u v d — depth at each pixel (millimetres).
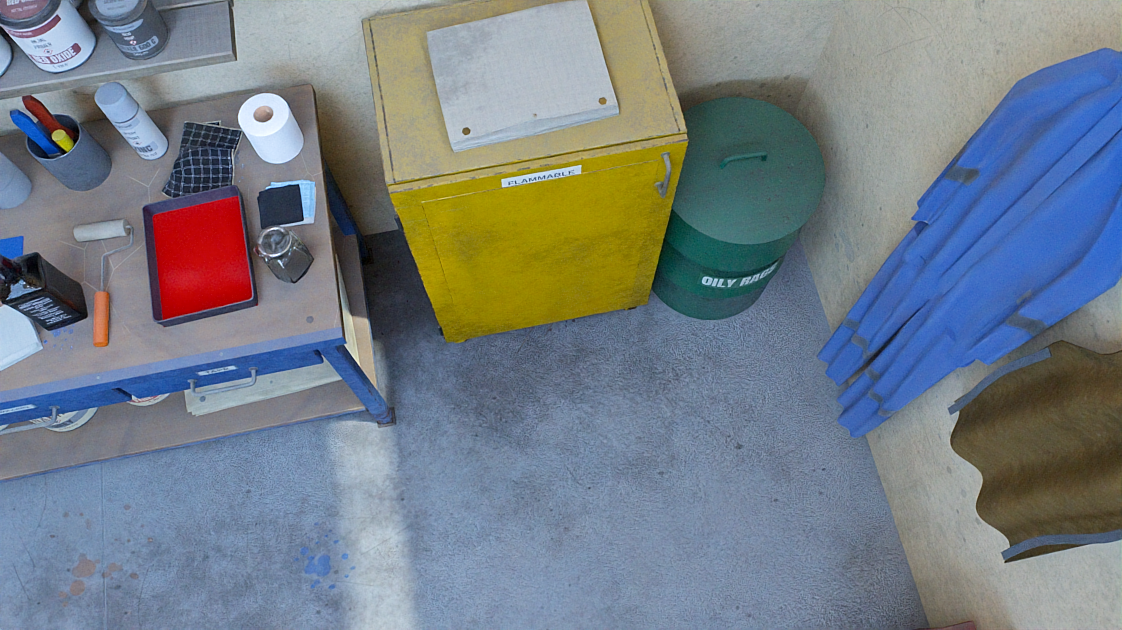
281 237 1690
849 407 2361
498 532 2410
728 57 2256
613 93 1708
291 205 1838
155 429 2301
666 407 2544
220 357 1727
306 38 1866
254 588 2349
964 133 1730
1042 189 1365
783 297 2674
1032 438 1572
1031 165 1374
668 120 1729
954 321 1730
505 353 2598
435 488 2452
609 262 2196
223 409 2323
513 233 1932
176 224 1823
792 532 2419
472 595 2349
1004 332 1549
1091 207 1286
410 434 2506
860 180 2237
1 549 2377
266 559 2376
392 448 2491
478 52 1735
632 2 1833
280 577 2360
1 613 2317
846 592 2363
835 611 2344
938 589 2238
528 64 1725
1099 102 1202
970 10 1632
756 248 2168
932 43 1782
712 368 2589
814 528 2423
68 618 2315
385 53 1779
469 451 2491
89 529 2399
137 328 1748
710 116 2227
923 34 1809
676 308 2629
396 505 2433
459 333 2446
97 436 2292
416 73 1762
